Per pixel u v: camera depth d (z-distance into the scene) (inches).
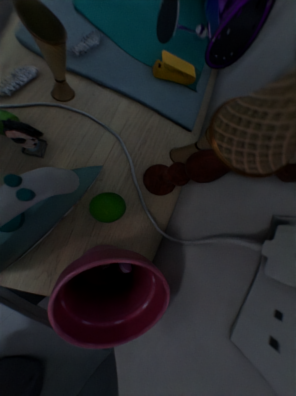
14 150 8.27
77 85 9.57
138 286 8.48
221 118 2.06
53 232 9.10
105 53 9.82
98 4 9.58
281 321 3.25
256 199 6.04
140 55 10.85
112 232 10.44
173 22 9.71
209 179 6.47
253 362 3.38
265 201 5.59
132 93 10.60
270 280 3.90
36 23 5.36
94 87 10.02
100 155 10.22
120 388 7.46
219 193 8.41
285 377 2.99
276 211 4.98
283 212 4.71
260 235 5.23
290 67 6.57
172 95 11.93
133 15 10.68
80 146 9.74
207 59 11.75
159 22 10.32
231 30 9.76
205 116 14.08
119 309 7.58
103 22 9.65
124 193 10.79
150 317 6.50
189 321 6.02
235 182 7.60
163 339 6.63
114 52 10.09
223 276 5.86
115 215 8.55
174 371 5.26
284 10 9.35
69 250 9.41
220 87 13.31
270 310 3.51
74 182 6.62
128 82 10.50
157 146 11.78
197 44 13.51
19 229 6.04
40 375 11.35
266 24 10.42
